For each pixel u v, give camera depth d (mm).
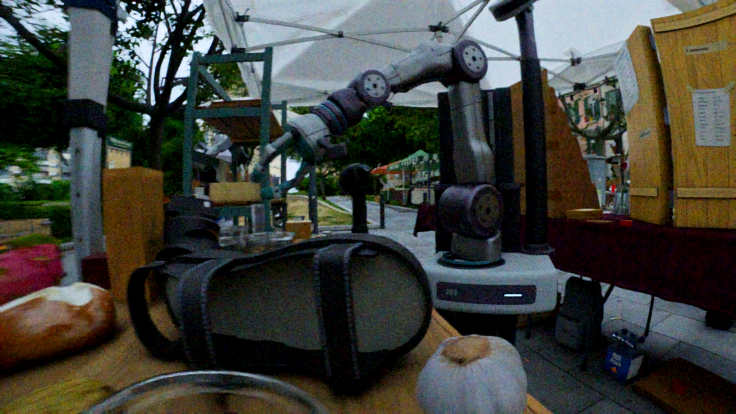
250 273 270
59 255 254
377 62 3387
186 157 1028
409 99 3852
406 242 5614
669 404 823
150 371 195
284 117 1853
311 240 267
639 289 979
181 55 6713
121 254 340
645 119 1111
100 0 433
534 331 1881
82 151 434
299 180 477
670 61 886
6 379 171
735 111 719
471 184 640
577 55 2744
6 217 3380
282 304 270
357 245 239
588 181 1580
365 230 512
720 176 776
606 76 2453
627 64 1218
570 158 1536
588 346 1329
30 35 4319
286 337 270
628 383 1111
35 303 186
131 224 349
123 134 7325
